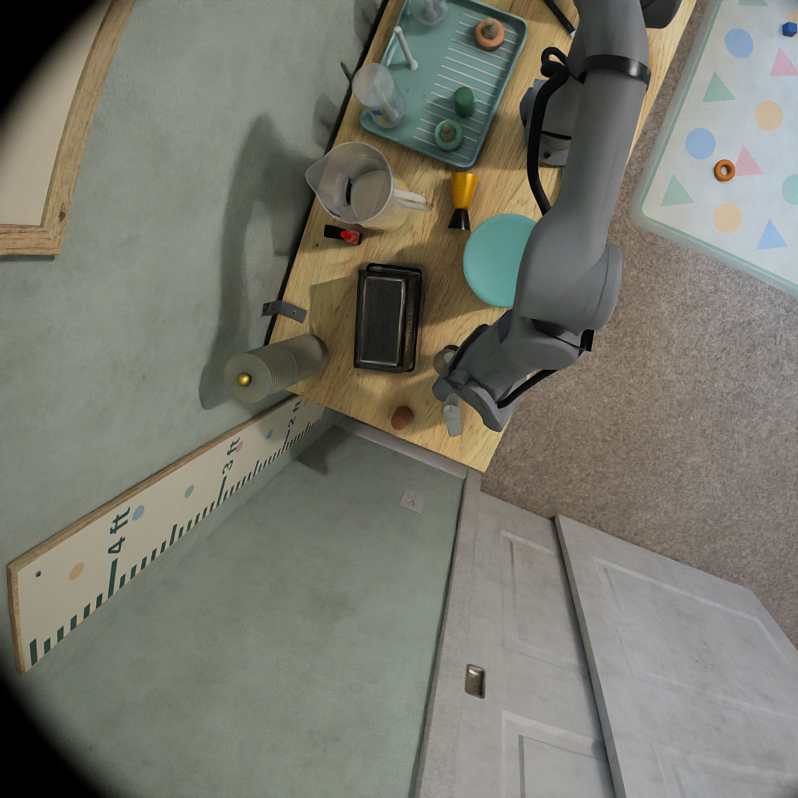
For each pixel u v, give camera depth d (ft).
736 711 3.577
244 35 1.505
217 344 2.306
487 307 2.636
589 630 3.965
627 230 5.210
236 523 3.412
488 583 4.279
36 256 1.115
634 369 5.577
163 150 1.412
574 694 3.358
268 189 2.159
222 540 3.188
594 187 0.992
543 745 2.835
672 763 2.881
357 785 2.024
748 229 5.068
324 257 2.637
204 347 2.195
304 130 2.230
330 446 5.174
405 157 2.477
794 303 5.240
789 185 4.909
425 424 2.830
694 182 5.000
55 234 1.090
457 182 2.368
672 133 4.895
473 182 2.377
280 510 3.777
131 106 1.204
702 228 5.111
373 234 2.587
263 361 2.050
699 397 5.596
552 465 5.945
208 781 1.761
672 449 5.776
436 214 2.537
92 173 1.183
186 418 2.288
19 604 1.421
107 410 1.667
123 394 1.729
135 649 2.176
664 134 4.907
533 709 3.087
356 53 2.356
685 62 4.719
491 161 2.450
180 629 2.408
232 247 2.076
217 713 2.072
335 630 2.876
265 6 1.525
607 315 1.104
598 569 5.127
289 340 2.469
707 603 5.328
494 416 1.829
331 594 3.152
